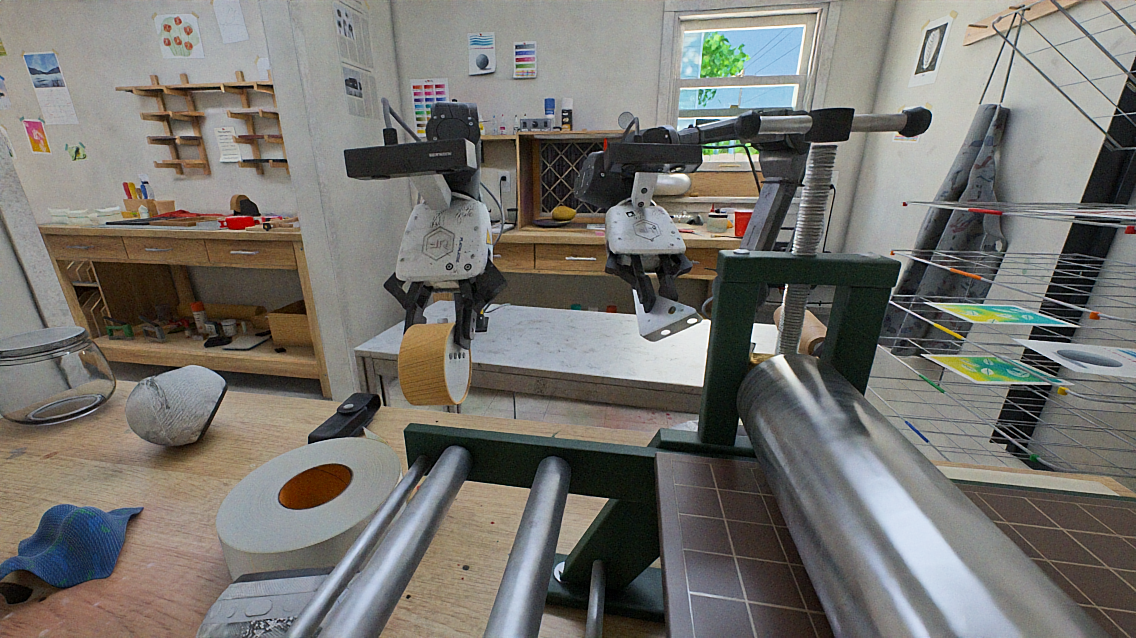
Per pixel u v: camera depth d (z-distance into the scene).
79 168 2.963
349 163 0.410
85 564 0.382
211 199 2.859
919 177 1.702
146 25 2.562
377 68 2.203
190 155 2.783
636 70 2.189
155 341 2.558
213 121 2.681
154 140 2.661
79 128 2.864
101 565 0.386
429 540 0.252
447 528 0.435
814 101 2.088
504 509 0.460
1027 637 0.100
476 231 0.471
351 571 0.238
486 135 2.264
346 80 1.973
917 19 1.767
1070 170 1.115
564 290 2.628
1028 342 0.804
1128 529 0.227
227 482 0.500
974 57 1.455
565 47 2.212
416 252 0.473
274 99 2.548
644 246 0.562
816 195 0.240
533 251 1.987
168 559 0.401
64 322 1.019
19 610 0.354
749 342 0.270
